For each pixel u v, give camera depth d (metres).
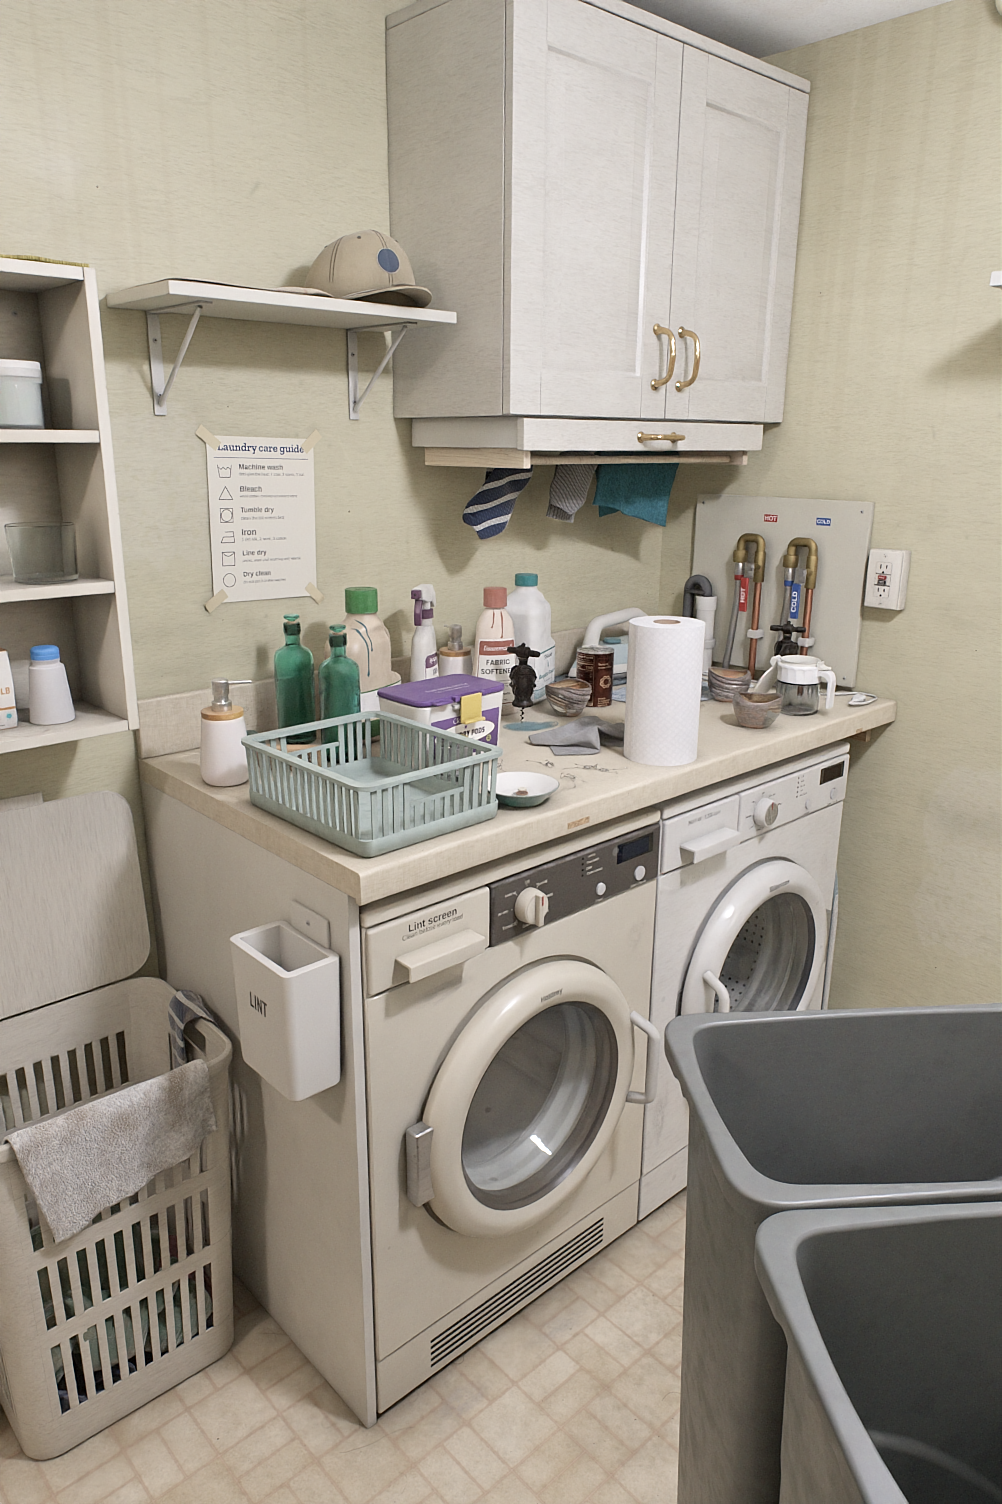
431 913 1.399
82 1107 1.388
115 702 1.540
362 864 1.301
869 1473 0.582
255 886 1.493
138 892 1.730
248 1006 1.383
